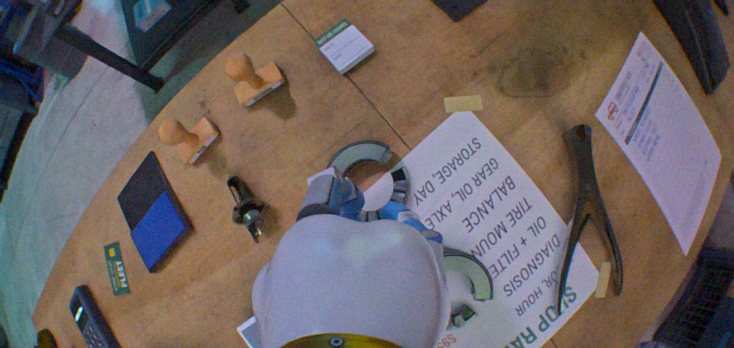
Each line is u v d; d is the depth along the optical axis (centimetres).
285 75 35.7
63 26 75.8
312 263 9.8
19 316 169.2
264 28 37.5
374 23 35.0
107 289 36.1
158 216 34.3
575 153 27.1
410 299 9.4
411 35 34.0
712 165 23.5
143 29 138.2
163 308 33.9
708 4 20.9
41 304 39.9
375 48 34.4
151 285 34.6
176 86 153.6
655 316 23.0
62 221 160.6
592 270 26.5
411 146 32.1
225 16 155.8
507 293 28.0
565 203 28.4
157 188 35.8
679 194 24.8
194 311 33.1
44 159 177.7
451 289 29.1
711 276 75.3
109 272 36.3
